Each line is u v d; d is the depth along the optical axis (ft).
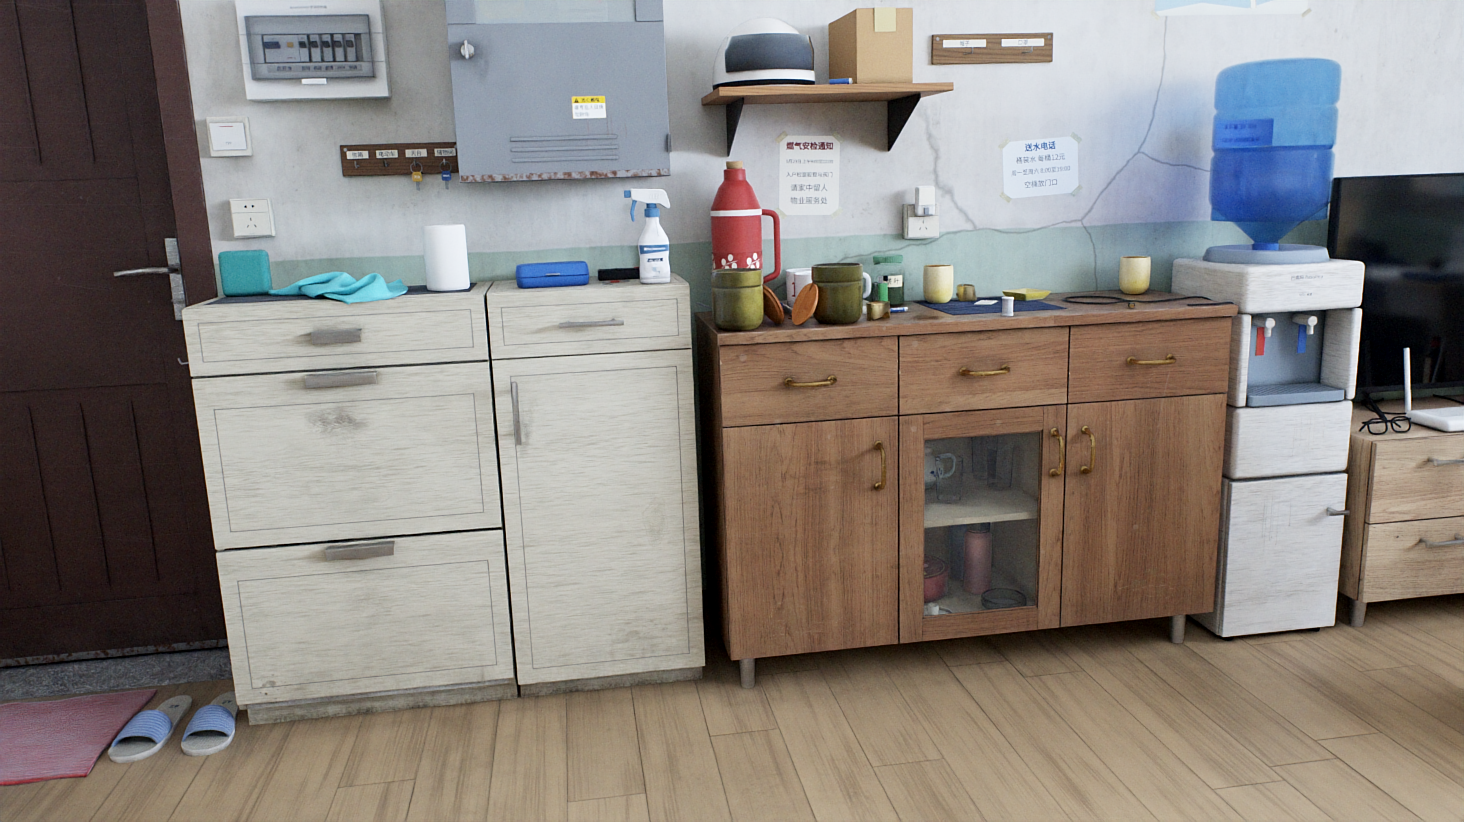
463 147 7.387
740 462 7.575
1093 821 6.338
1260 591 8.539
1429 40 9.102
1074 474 7.996
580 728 7.629
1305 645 8.527
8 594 8.806
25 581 8.819
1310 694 7.747
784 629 7.884
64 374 8.537
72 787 7.092
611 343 7.489
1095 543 8.139
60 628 8.928
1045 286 9.011
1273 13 8.838
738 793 6.754
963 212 8.773
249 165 7.867
